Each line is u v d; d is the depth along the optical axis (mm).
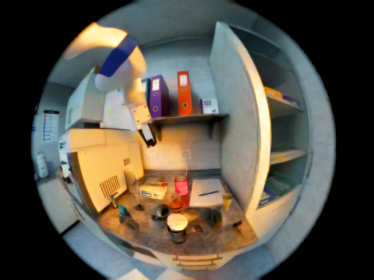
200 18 262
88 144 255
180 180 555
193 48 593
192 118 516
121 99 726
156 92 460
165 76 665
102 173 324
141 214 313
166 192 519
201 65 620
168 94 648
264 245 288
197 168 731
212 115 445
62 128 607
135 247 329
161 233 223
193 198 429
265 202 303
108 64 83
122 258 276
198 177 715
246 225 200
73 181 182
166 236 211
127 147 561
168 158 744
